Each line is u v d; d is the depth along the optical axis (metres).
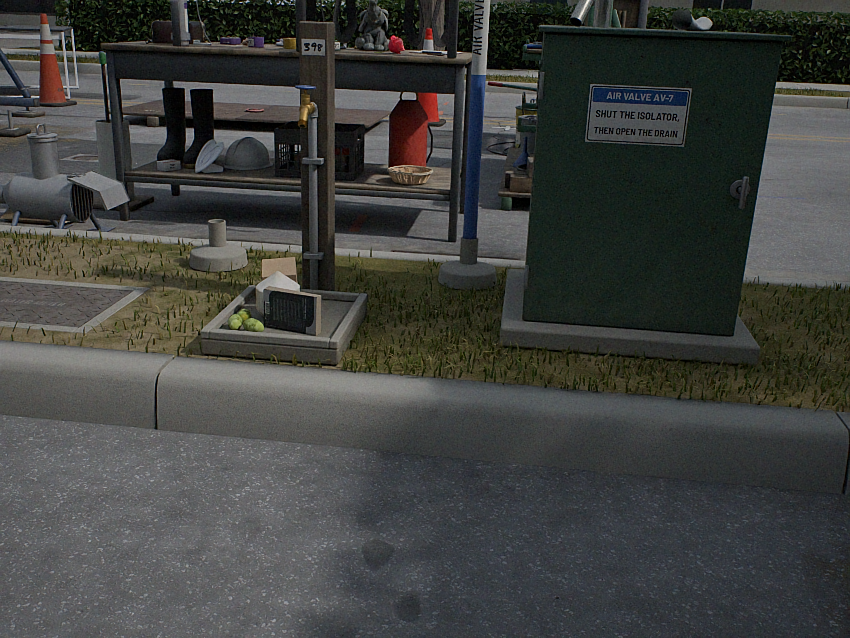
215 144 4.298
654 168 2.282
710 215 2.303
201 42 4.451
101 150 4.493
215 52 3.963
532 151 6.296
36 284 2.844
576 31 2.180
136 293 2.782
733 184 2.266
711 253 2.337
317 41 2.494
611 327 2.449
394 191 4.103
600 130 2.266
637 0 6.387
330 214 2.689
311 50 2.505
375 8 4.147
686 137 2.245
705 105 2.213
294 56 3.923
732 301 2.373
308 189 2.645
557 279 2.416
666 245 2.345
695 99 2.211
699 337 2.396
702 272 2.357
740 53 2.161
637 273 2.381
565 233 2.370
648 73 2.205
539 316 2.459
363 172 4.469
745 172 2.255
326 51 2.501
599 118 2.257
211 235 3.069
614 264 2.381
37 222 4.183
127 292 2.798
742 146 2.235
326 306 2.579
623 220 2.338
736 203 2.284
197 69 4.025
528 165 4.857
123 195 3.908
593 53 2.206
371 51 4.224
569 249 2.383
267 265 2.570
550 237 2.379
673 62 2.188
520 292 2.732
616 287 2.402
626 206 2.324
